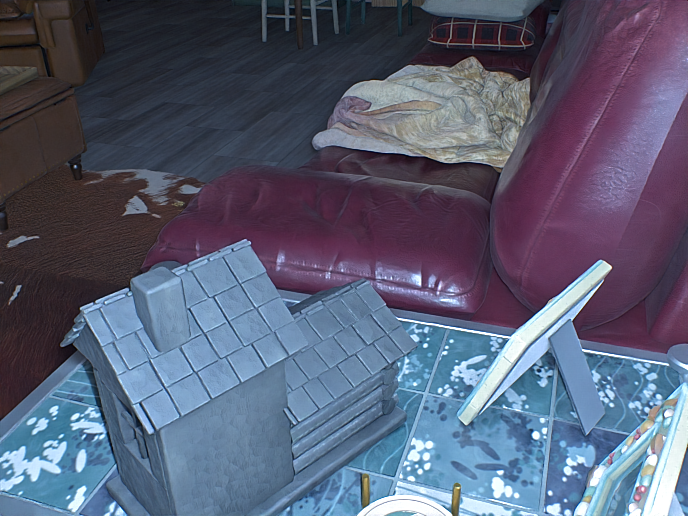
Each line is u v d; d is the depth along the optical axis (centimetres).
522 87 185.4
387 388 70.2
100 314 50.3
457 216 104.3
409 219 103.1
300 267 98.5
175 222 107.0
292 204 110.1
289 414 59.9
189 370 51.2
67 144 249.6
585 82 81.1
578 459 68.5
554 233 85.4
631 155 77.3
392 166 152.2
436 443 70.9
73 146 253.2
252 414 57.5
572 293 69.6
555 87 91.7
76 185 260.9
